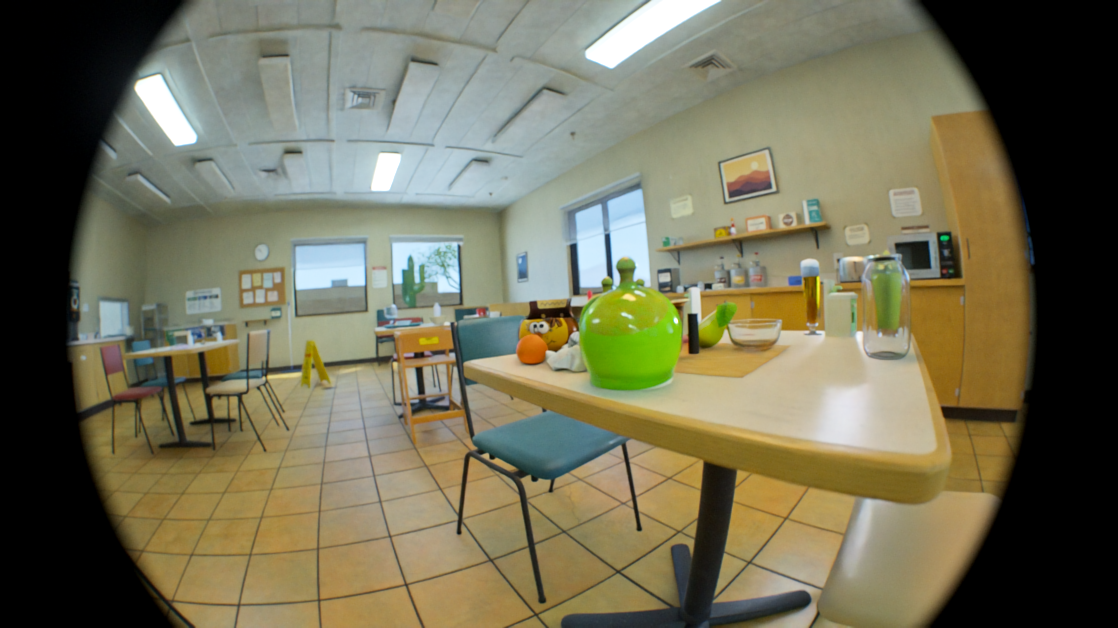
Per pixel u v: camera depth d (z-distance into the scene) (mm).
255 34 1271
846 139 1955
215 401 2825
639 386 391
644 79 2811
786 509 1048
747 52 2152
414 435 2139
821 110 2075
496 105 3233
